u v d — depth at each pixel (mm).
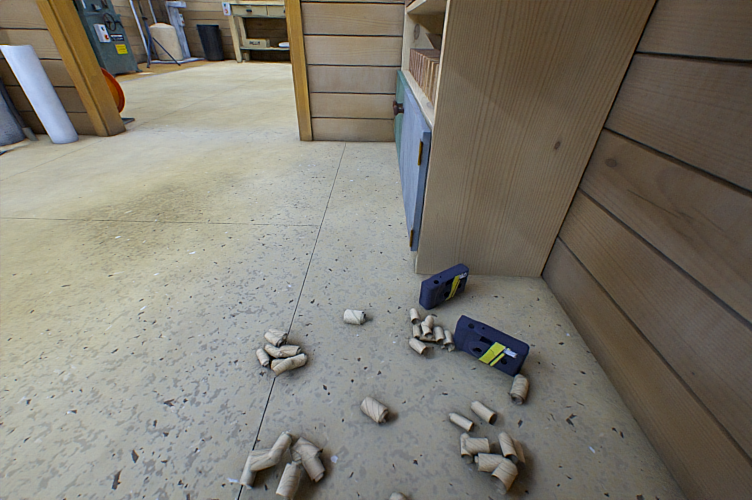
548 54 490
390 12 1314
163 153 1422
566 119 544
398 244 850
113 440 438
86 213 960
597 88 516
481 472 413
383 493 393
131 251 803
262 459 392
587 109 535
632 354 479
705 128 381
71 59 1422
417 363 547
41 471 406
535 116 543
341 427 457
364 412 473
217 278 723
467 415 474
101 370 526
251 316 629
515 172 601
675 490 401
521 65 500
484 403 490
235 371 528
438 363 548
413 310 618
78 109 1559
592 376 532
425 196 634
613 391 510
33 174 1200
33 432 444
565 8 458
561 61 495
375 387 509
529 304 670
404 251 823
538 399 497
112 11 3426
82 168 1258
